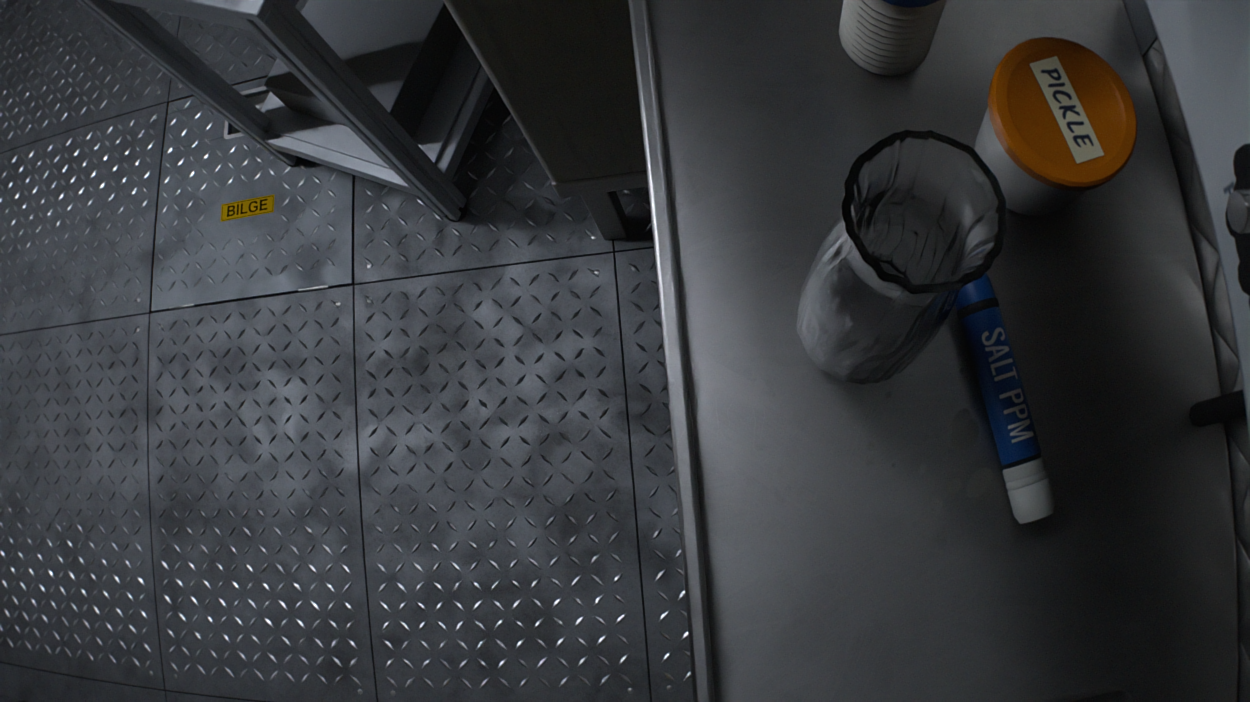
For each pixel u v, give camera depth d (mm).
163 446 1474
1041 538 476
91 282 1579
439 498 1379
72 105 1696
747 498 510
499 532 1353
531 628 1312
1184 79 306
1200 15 281
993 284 515
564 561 1328
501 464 1376
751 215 547
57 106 1704
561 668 1291
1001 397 475
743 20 578
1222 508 457
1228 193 285
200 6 822
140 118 1647
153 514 1449
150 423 1488
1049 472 484
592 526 1334
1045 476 462
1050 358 499
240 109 1335
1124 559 463
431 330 1442
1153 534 463
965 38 552
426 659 1323
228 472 1443
